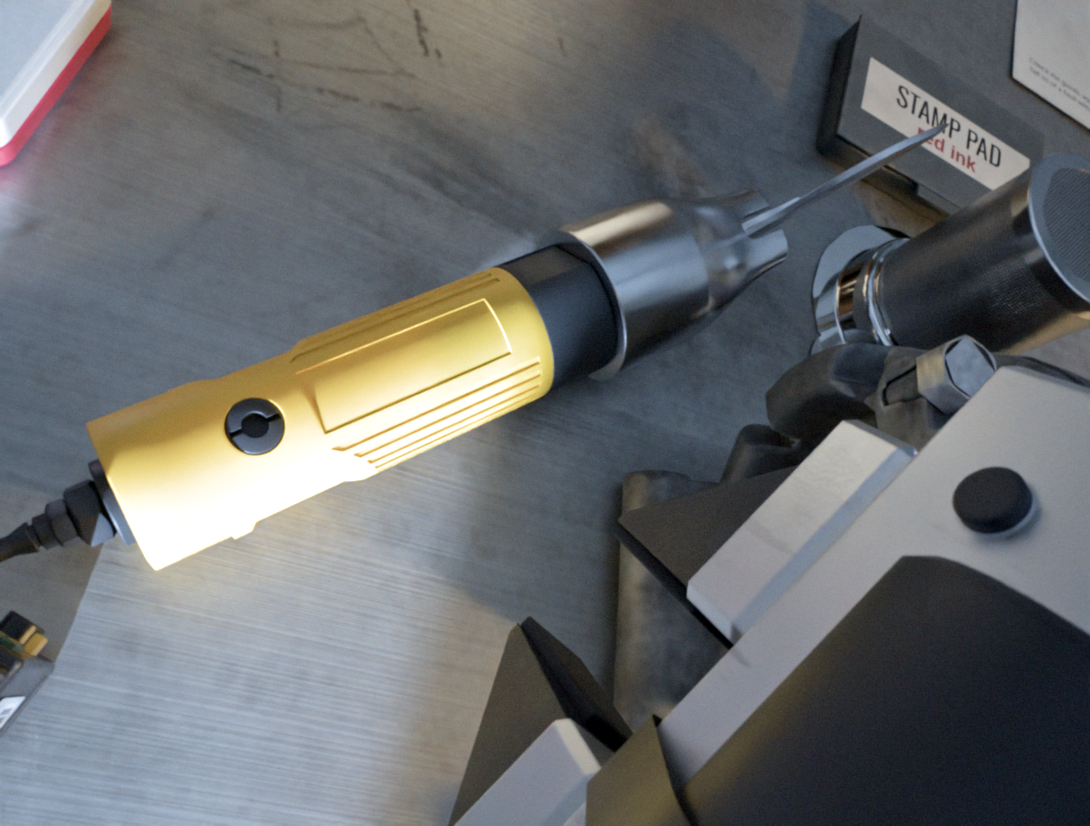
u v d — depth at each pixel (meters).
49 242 0.239
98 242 0.244
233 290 0.255
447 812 0.237
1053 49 0.457
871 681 0.055
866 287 0.333
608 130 0.327
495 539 0.265
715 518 0.112
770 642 0.080
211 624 0.228
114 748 0.212
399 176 0.287
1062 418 0.076
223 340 0.250
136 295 0.244
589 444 0.286
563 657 0.124
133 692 0.217
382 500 0.255
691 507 0.118
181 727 0.219
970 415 0.083
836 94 0.369
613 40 0.340
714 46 0.361
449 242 0.287
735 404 0.314
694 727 0.080
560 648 0.128
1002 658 0.051
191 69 0.269
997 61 0.436
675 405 0.304
